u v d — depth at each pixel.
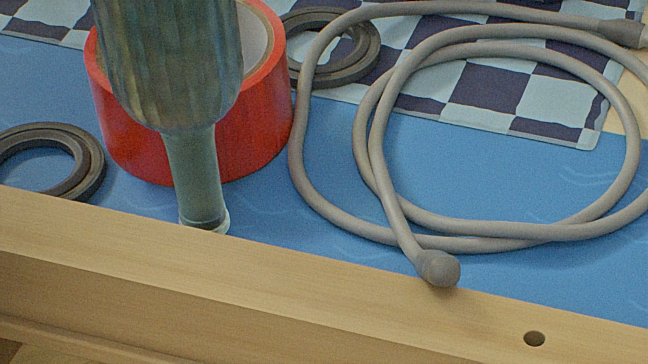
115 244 0.608
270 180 0.701
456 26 0.791
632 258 0.665
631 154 0.705
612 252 0.667
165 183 0.695
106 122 0.688
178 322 0.605
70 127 0.717
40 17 0.794
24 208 0.623
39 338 0.636
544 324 0.577
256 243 0.609
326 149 0.718
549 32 0.777
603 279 0.654
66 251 0.605
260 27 0.708
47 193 0.680
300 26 0.781
